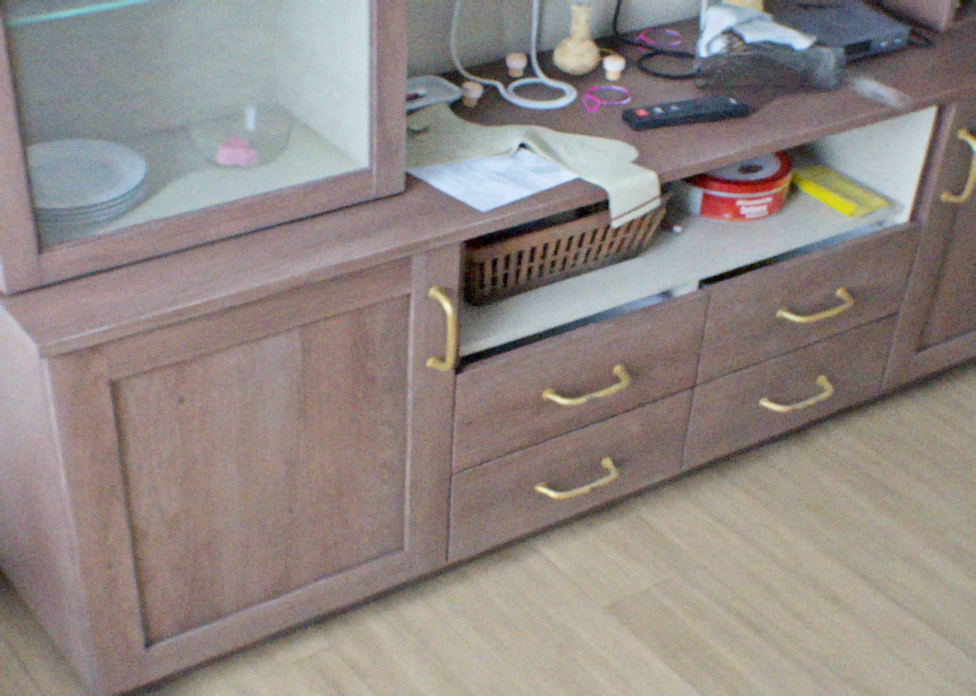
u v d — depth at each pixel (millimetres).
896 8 2713
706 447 2671
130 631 2142
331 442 2164
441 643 2409
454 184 2137
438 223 2048
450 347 2111
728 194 2535
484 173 2168
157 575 2121
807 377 2722
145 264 1933
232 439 2057
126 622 2128
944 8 2630
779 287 2527
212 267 1934
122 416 1931
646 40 2575
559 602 2495
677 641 2433
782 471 2799
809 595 2532
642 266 2443
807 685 2366
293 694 2309
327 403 2117
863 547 2636
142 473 2003
